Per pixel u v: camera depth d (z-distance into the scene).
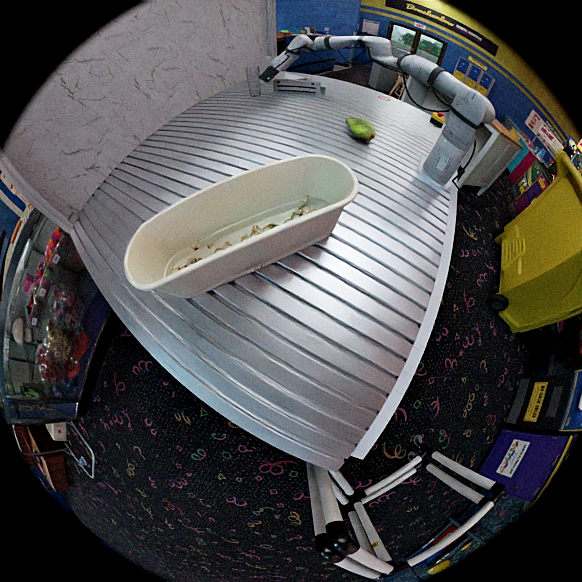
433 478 0.732
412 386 0.977
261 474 0.820
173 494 0.695
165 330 0.343
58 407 0.635
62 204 0.360
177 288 0.288
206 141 0.525
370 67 3.162
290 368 0.339
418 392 0.963
